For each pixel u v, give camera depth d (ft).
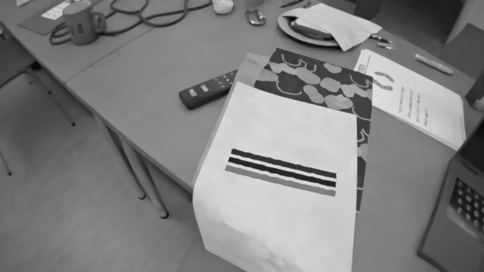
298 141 1.458
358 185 1.309
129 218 3.502
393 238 1.139
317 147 1.440
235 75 1.701
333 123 1.559
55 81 5.202
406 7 9.444
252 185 1.273
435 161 1.444
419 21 8.672
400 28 7.924
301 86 1.753
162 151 1.374
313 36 2.096
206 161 1.338
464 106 1.823
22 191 3.521
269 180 1.296
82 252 3.105
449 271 0.973
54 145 4.144
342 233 1.145
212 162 1.337
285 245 1.100
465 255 1.013
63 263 2.961
